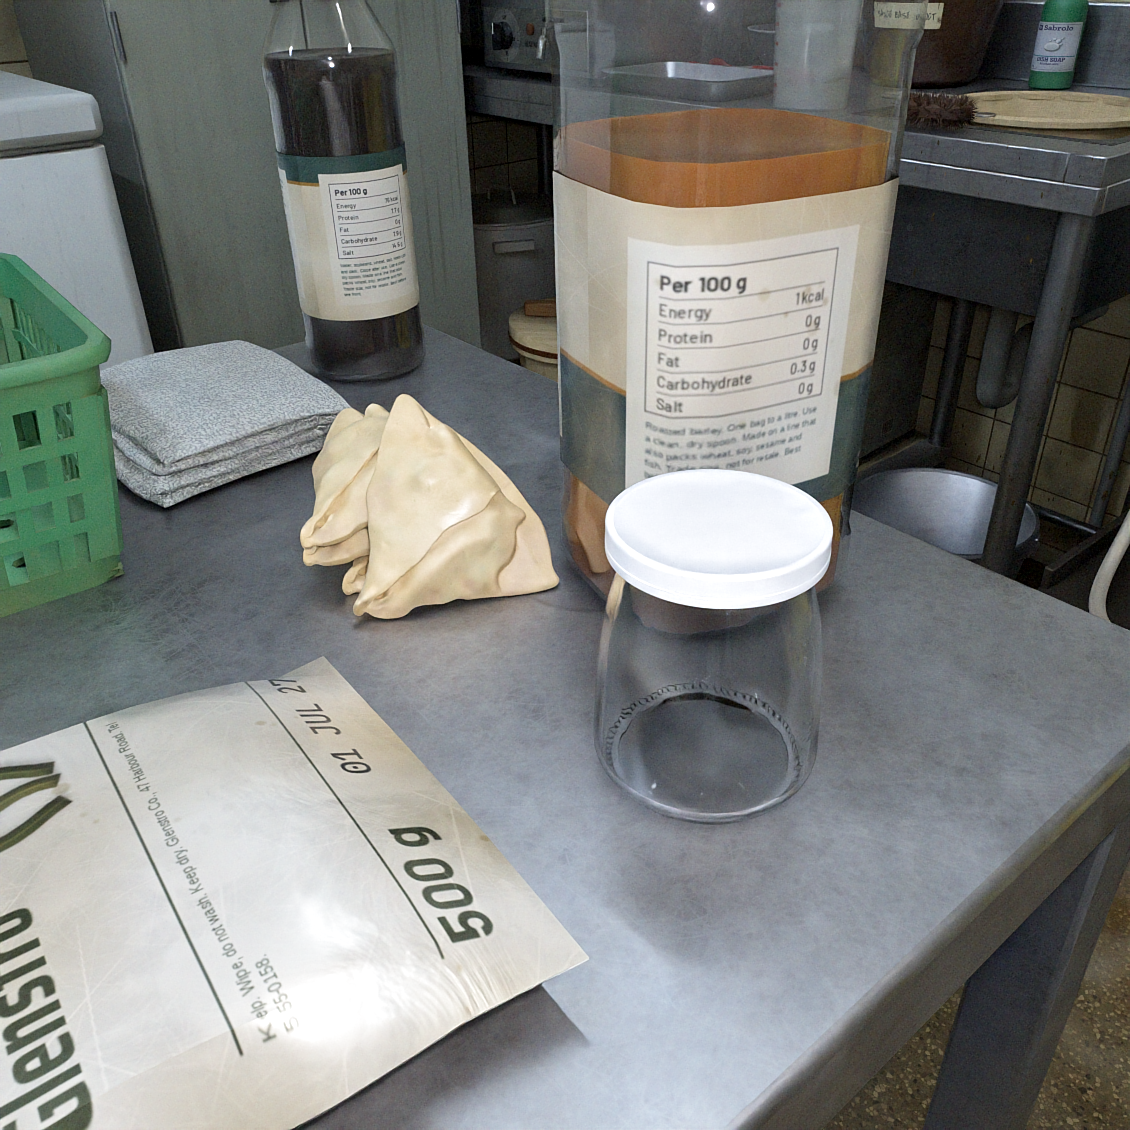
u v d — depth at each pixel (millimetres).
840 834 294
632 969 257
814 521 278
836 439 354
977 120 1247
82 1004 208
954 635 375
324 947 221
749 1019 244
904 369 1789
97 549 408
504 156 2446
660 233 299
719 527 276
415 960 225
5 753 273
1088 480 1748
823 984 252
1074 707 339
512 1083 232
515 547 399
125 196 1591
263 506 472
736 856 287
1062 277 1139
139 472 477
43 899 231
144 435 478
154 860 240
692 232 295
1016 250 1226
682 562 261
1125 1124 994
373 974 219
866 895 275
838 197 306
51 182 1283
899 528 1728
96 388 378
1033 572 1847
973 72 1510
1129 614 1280
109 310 1388
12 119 1225
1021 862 285
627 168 301
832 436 352
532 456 512
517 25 1668
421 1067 235
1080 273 1139
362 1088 215
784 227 302
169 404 501
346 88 519
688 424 327
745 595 256
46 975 214
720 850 289
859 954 259
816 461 354
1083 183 1066
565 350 367
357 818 257
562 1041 240
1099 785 310
